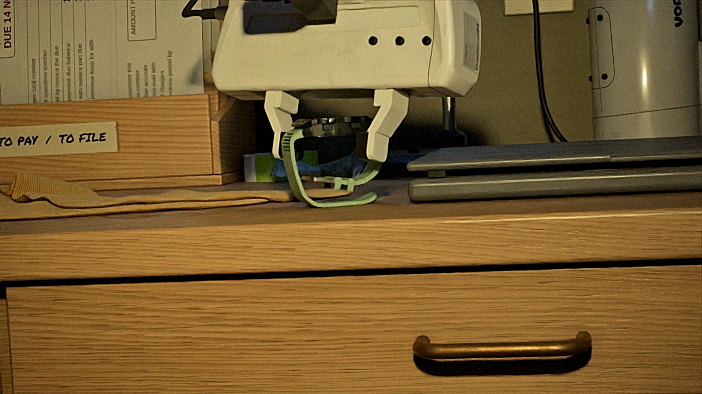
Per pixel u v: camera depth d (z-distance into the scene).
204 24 1.357
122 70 1.335
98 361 0.892
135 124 1.303
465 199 0.959
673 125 1.184
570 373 0.843
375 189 1.122
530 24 1.421
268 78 0.983
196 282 0.878
